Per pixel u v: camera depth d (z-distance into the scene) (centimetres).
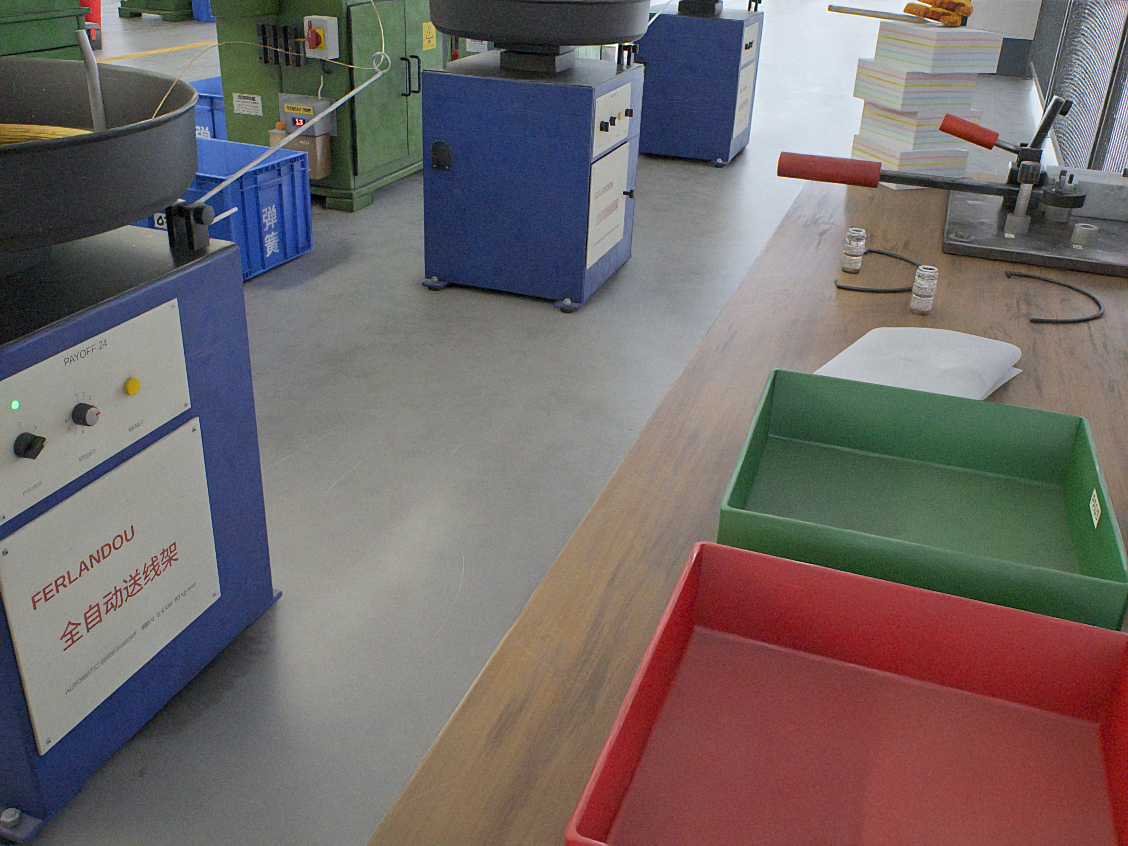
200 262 139.5
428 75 292.2
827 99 661.1
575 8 272.1
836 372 67.4
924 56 109.6
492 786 36.1
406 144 417.3
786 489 54.4
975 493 54.9
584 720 39.2
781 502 53.2
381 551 191.5
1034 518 52.9
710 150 479.6
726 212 410.5
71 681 129.8
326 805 138.2
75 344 120.8
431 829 34.3
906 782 36.5
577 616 44.8
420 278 325.9
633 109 309.0
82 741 134.7
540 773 36.7
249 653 164.7
